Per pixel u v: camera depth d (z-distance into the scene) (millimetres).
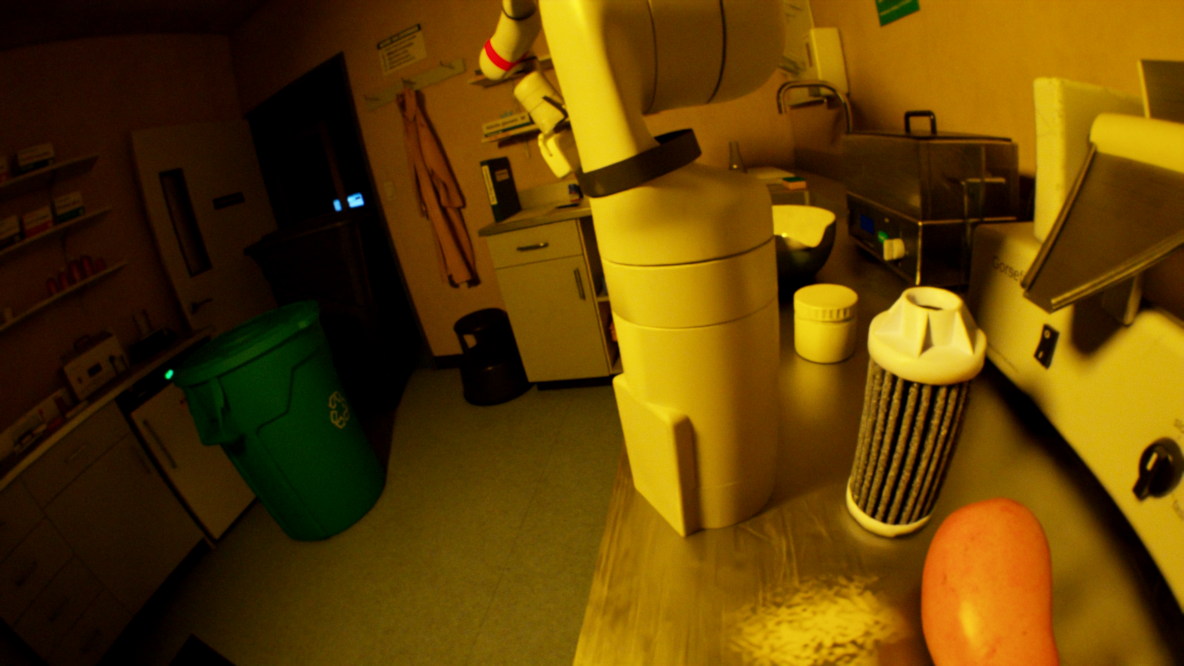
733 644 174
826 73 1017
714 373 200
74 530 747
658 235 177
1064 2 205
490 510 1512
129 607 866
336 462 1460
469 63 1888
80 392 1021
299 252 1883
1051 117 163
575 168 742
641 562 237
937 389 158
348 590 1208
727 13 137
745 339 195
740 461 224
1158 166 85
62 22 659
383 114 2079
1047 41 270
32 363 892
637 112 155
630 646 187
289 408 1292
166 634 921
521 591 1157
